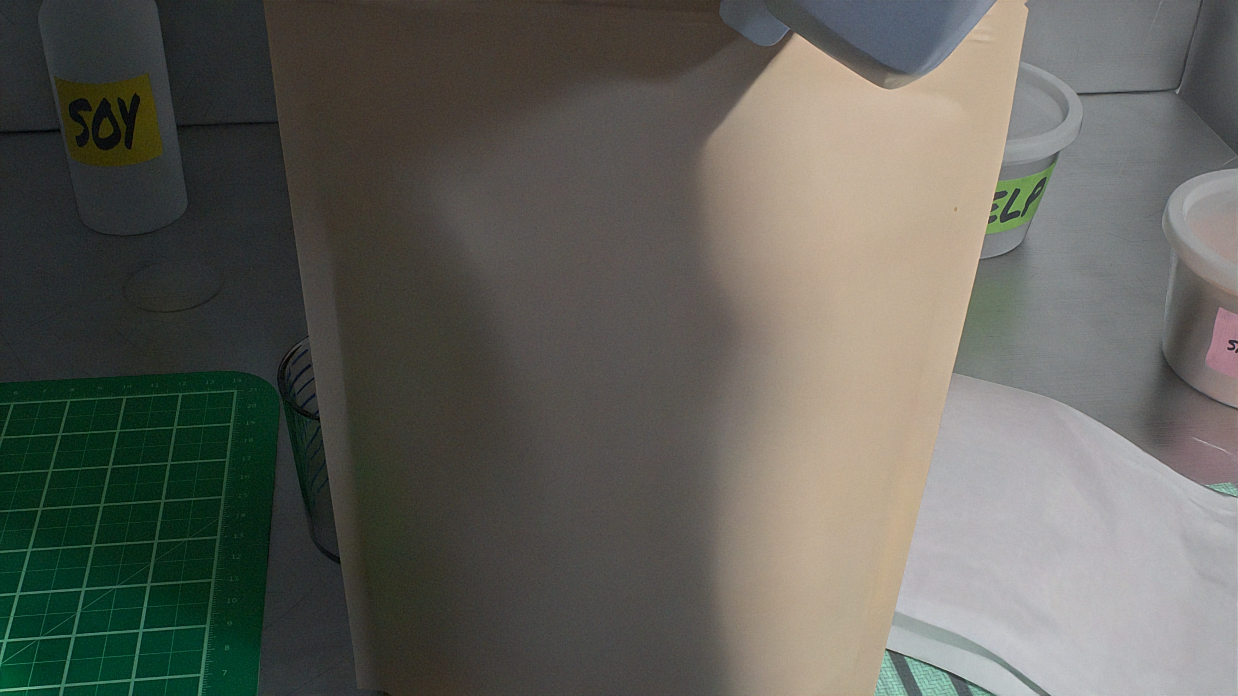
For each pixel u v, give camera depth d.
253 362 0.733
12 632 0.582
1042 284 0.808
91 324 0.756
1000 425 0.612
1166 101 0.993
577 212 0.416
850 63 0.290
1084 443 0.623
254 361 0.734
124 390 0.708
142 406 0.698
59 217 0.839
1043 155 0.797
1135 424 0.710
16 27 0.879
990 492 0.579
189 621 0.589
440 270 0.429
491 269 0.424
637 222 0.416
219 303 0.774
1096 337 0.768
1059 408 0.642
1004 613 0.551
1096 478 0.610
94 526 0.631
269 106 0.928
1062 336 0.768
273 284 0.789
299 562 0.621
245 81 0.917
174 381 0.714
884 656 0.583
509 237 0.420
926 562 0.563
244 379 0.717
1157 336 0.770
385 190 0.422
